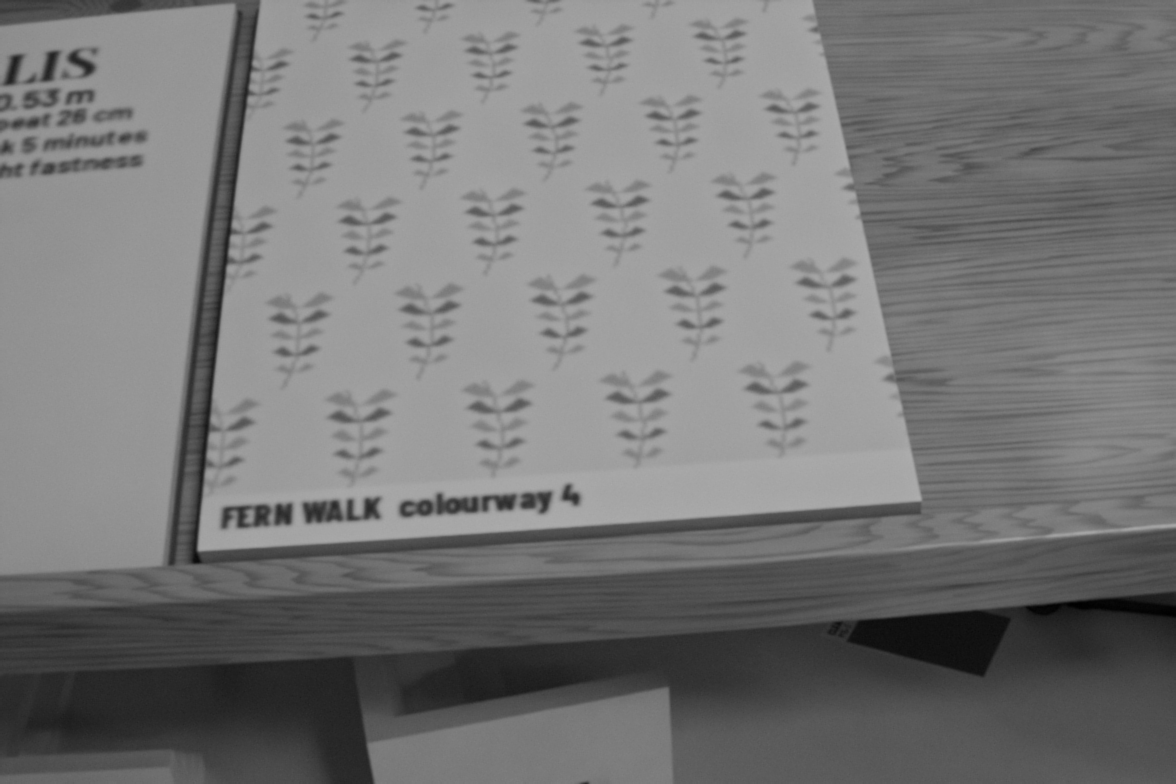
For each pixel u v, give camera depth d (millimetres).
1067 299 817
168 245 820
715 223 811
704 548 693
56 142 868
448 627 704
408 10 912
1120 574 721
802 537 696
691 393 746
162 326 787
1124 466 754
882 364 757
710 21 906
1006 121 896
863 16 951
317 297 781
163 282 805
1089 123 896
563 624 709
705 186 827
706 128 853
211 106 884
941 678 1061
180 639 696
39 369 770
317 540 696
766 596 707
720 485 715
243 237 805
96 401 759
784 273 791
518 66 883
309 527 700
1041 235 844
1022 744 1009
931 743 1013
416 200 820
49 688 1044
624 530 707
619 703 932
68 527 715
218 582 680
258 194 823
